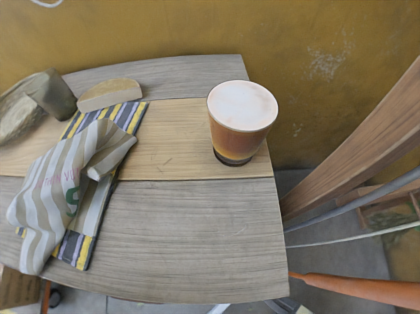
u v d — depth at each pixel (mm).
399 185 116
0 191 254
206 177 262
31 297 526
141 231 224
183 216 234
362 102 573
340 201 244
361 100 565
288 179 1082
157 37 404
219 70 397
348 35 360
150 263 202
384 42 350
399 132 105
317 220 260
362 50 389
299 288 745
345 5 295
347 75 476
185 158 280
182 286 187
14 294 451
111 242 216
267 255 202
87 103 318
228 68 401
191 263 202
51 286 750
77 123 327
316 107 619
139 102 345
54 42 368
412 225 99
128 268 198
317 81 513
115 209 240
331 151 919
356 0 278
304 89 547
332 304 670
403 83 95
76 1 293
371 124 137
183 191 253
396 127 108
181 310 729
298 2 314
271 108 186
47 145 308
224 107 188
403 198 592
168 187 257
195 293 182
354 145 164
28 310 523
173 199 247
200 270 197
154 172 269
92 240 211
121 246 213
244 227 223
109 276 191
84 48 403
